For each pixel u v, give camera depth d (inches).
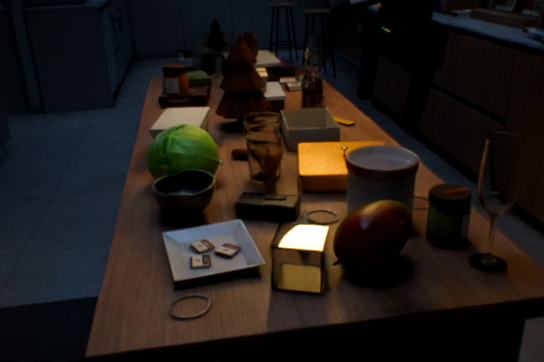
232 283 33.61
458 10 135.48
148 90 82.78
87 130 172.73
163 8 277.40
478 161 117.65
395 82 161.07
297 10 287.71
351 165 37.47
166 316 30.82
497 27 112.78
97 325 30.32
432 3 24.11
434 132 138.00
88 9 183.53
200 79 81.66
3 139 149.36
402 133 157.46
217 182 48.50
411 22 24.45
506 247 36.24
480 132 115.66
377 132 59.71
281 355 31.92
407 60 24.80
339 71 239.95
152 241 38.97
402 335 30.65
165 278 34.44
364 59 28.29
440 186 37.00
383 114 175.99
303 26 291.44
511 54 101.81
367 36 26.87
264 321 30.04
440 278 33.20
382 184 36.62
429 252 36.05
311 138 54.94
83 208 118.90
